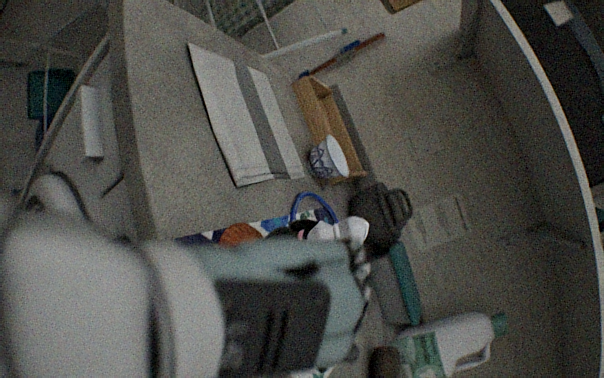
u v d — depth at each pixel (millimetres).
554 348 502
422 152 675
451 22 620
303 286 86
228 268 76
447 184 656
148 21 280
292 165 458
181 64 311
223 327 67
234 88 390
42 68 870
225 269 76
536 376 519
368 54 735
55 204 348
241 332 70
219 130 321
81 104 313
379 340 528
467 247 634
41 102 848
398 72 700
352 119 751
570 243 365
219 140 318
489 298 604
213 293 69
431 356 553
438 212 666
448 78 639
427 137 668
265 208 359
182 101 293
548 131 373
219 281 72
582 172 309
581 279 360
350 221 232
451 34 624
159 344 52
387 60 711
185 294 57
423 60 666
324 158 489
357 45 694
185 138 279
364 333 478
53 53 846
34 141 798
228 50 424
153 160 234
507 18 349
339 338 94
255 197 349
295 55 840
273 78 542
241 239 281
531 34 358
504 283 586
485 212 612
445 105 648
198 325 56
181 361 51
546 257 534
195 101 312
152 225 218
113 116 312
